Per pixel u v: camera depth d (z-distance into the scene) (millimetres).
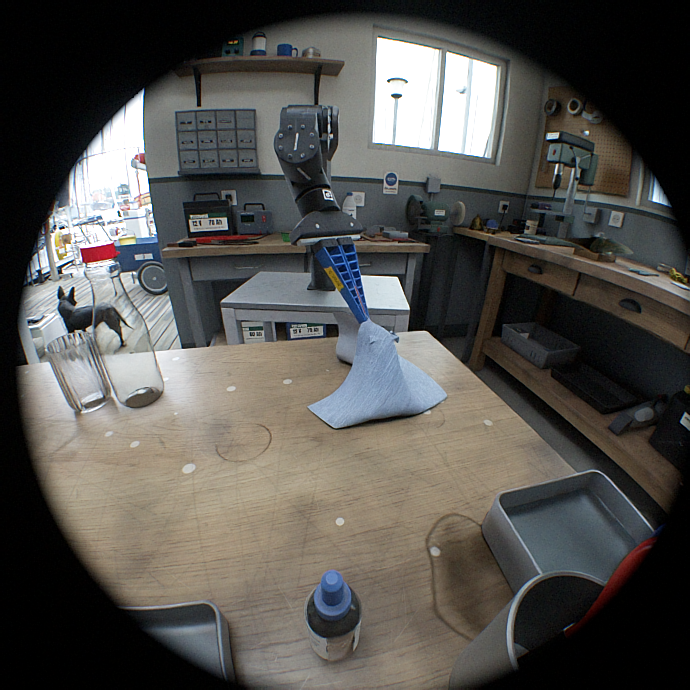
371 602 215
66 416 369
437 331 2557
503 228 2061
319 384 474
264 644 183
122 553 226
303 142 353
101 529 241
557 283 1390
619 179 1436
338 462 338
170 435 359
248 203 1649
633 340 1536
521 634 174
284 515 278
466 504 295
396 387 403
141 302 3143
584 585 132
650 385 1453
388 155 1817
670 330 907
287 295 783
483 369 2152
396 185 1915
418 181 1940
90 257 303
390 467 335
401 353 579
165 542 242
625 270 1093
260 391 451
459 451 360
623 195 1456
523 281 2336
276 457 340
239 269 1423
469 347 2164
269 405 423
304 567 236
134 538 240
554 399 1487
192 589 211
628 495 1190
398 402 396
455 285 2394
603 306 1171
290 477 317
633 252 1469
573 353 1696
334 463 337
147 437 352
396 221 2034
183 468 317
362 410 389
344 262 446
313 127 353
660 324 944
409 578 232
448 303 2400
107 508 262
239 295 770
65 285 3810
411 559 246
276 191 1759
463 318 2569
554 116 1741
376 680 167
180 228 1710
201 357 533
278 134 351
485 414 425
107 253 314
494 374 2097
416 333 666
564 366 1630
